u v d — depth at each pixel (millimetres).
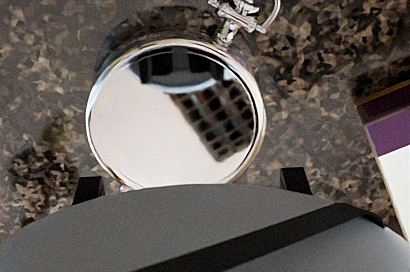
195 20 165
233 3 162
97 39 167
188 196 78
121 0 161
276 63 173
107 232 73
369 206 203
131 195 81
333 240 72
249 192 80
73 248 71
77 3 161
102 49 168
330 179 196
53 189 195
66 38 166
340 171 195
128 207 77
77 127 182
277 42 169
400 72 175
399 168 180
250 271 65
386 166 180
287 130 185
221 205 76
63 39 166
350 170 195
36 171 191
